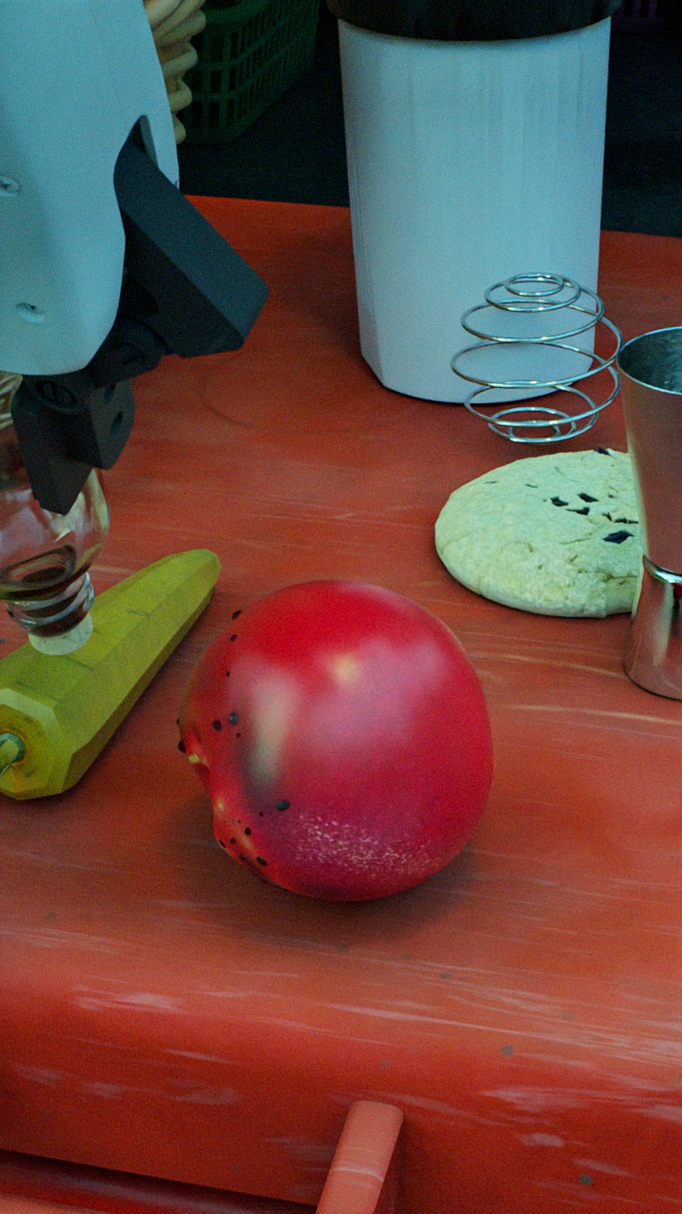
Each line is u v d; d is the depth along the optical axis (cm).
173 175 49.6
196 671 60.8
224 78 268.8
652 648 69.8
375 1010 59.8
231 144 274.2
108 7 44.4
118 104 45.8
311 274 94.3
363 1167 59.0
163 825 65.5
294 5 282.5
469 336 83.5
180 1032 60.5
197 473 81.3
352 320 90.9
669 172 266.5
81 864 64.1
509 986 60.1
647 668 70.2
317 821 58.6
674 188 262.7
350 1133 59.5
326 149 272.5
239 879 63.6
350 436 83.3
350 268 94.8
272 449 82.6
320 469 81.4
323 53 299.7
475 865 64.0
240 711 58.7
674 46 301.5
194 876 63.7
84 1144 62.9
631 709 69.8
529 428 83.7
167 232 48.5
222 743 59.1
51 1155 63.4
